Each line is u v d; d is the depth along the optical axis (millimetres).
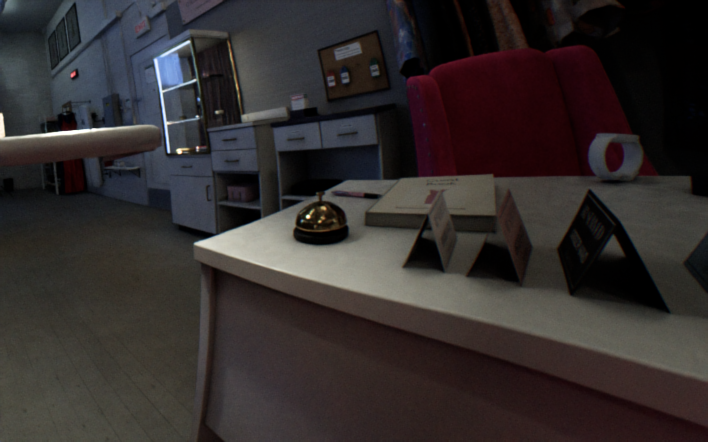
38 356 1181
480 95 397
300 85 1888
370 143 1126
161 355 1056
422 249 188
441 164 450
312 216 333
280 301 298
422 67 675
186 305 1427
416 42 698
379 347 158
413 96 582
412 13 795
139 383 910
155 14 3555
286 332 279
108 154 254
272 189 1878
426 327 113
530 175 258
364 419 142
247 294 356
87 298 1724
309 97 1819
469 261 127
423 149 536
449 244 155
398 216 263
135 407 786
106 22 4749
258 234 419
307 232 337
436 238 152
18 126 8192
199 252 436
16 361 1152
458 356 87
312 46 1748
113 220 3632
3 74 8280
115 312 1505
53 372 1055
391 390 130
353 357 182
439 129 470
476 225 156
